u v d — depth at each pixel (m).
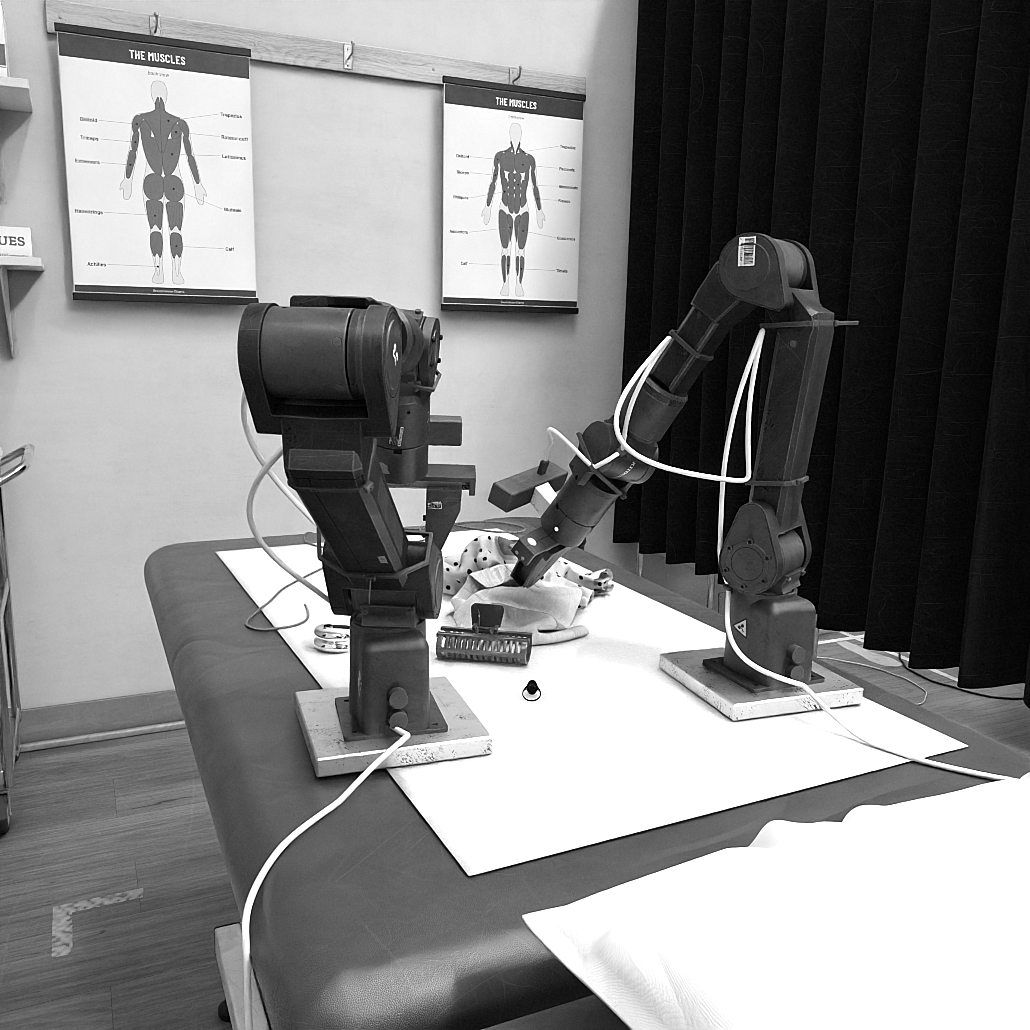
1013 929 0.432
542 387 2.849
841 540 2.067
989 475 1.704
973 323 1.750
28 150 2.190
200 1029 1.486
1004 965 0.409
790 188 2.150
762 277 0.888
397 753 0.797
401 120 2.529
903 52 1.873
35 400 2.291
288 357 0.585
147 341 2.370
